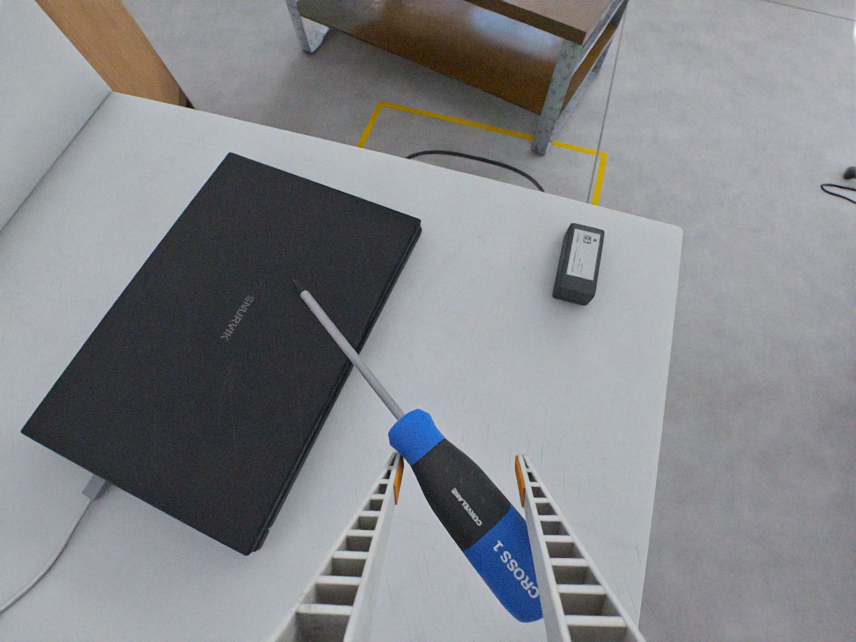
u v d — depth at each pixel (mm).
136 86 1116
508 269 352
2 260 357
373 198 379
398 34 1393
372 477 293
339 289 319
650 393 314
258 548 268
